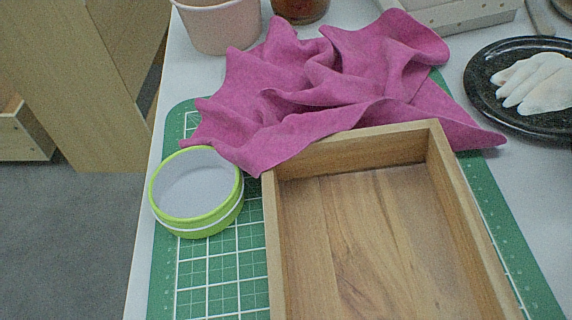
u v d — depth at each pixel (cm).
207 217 38.3
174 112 51.4
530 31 52.5
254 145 38.5
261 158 37.7
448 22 52.1
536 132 41.5
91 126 136.7
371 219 38.1
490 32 53.3
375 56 52.8
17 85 127.0
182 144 45.3
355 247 36.7
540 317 32.6
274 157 37.7
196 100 48.9
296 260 36.7
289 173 41.4
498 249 36.2
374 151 39.9
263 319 35.1
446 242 35.9
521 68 46.5
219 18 52.8
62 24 109.6
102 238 137.1
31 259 135.7
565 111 43.5
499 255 35.9
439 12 50.9
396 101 42.8
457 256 35.1
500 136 40.1
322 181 41.2
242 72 51.9
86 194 148.8
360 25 57.5
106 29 113.2
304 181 41.5
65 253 135.5
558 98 44.0
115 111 130.6
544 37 49.4
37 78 124.1
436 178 38.4
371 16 58.3
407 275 34.6
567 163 40.7
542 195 39.0
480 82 47.2
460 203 33.3
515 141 42.9
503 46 49.7
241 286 37.0
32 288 129.5
